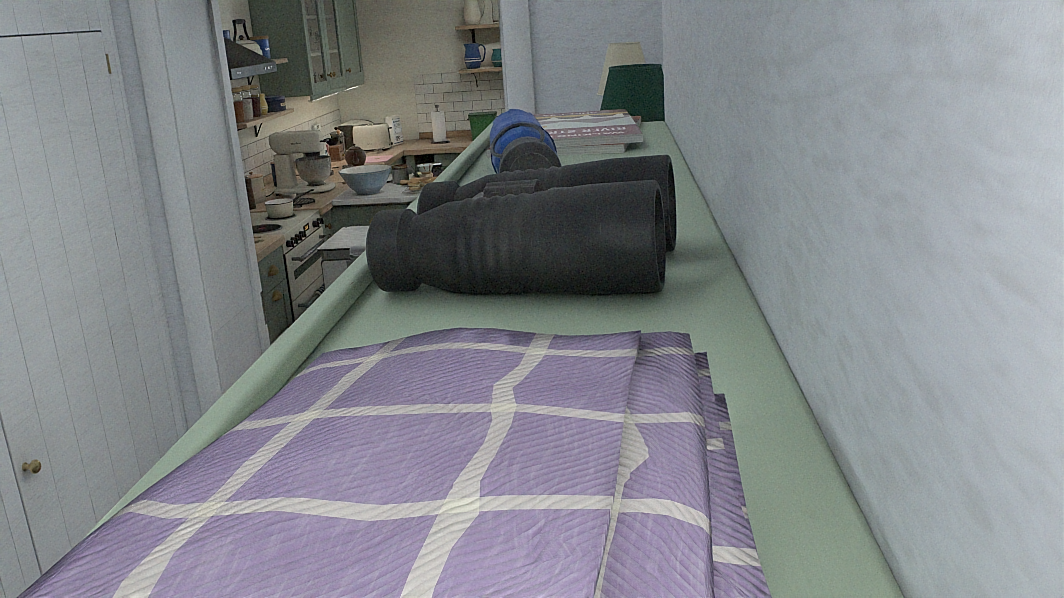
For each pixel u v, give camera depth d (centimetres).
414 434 19.8
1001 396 16.2
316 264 486.5
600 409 21.1
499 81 731.6
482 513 16.2
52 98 212.3
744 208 47.9
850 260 26.5
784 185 36.4
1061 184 13.7
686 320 41.7
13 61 198.3
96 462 225.1
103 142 233.6
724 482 19.4
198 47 261.5
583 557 14.5
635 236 42.7
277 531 16.3
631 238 42.7
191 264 257.5
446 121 744.9
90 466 222.4
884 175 22.8
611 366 24.0
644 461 19.1
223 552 15.8
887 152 22.5
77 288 220.0
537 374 23.1
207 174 264.8
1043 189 14.3
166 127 246.1
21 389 197.4
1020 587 15.6
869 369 24.9
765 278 42.0
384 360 25.4
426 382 22.6
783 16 35.1
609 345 25.5
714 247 53.6
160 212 255.3
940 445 19.5
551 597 13.5
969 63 17.0
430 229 45.8
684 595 14.6
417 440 19.5
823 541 24.2
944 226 18.7
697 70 70.5
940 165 18.8
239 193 284.9
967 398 17.8
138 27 238.7
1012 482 15.8
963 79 17.4
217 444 21.3
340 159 659.9
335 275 413.3
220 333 269.7
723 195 57.0
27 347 200.1
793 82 33.7
